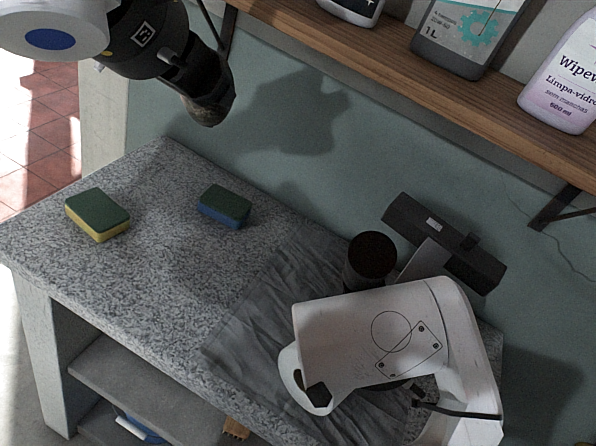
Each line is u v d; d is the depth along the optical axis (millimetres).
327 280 812
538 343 856
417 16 635
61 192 756
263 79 799
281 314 721
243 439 931
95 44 260
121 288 659
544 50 592
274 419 592
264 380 627
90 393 1153
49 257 657
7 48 248
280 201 942
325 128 799
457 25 504
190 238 777
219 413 965
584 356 827
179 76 380
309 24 492
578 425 926
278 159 883
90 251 689
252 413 588
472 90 515
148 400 935
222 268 752
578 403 894
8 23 224
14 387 1247
